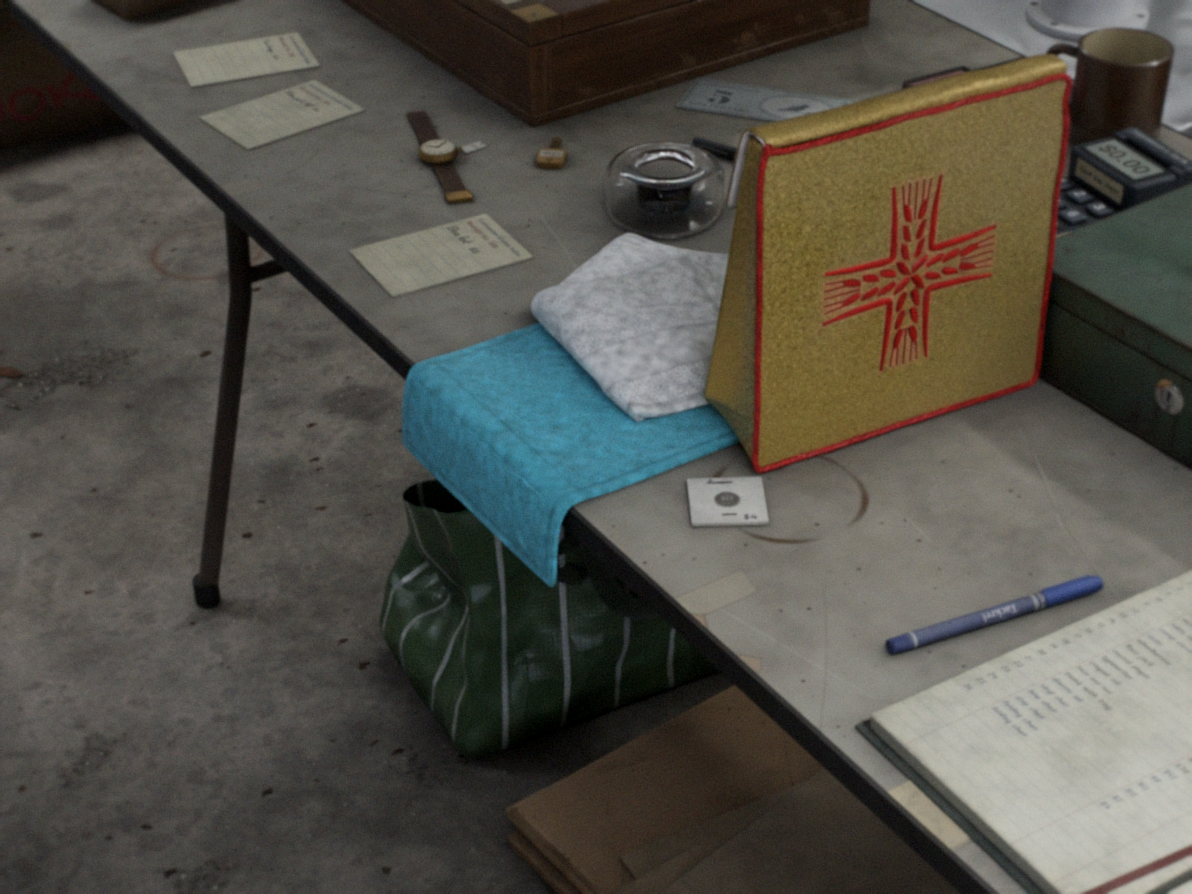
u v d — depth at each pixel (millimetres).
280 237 1690
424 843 2141
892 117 1311
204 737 2277
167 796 2201
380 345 1563
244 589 2493
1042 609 1285
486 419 1456
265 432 2772
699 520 1359
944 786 1139
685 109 1884
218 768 2236
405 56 1987
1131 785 1135
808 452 1418
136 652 2397
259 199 1746
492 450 1436
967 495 1386
